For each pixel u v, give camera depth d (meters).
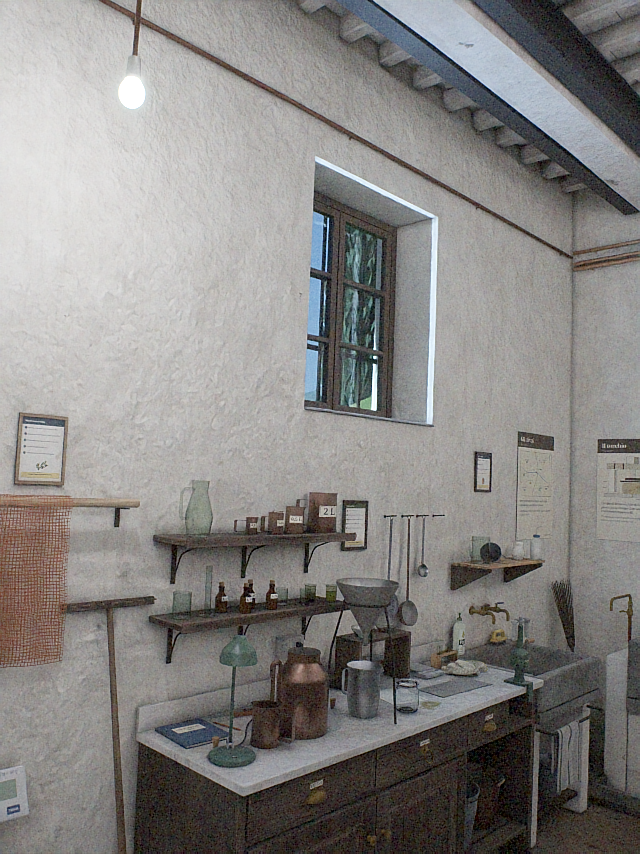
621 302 5.062
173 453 2.783
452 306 4.179
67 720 2.441
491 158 4.544
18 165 2.369
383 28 3.105
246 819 2.246
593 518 5.074
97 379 2.560
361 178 3.625
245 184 3.077
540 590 4.857
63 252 2.479
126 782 2.594
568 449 5.209
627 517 4.901
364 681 2.887
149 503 2.700
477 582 4.296
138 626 2.651
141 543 2.671
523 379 4.760
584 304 5.255
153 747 2.537
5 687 2.295
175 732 2.601
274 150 3.204
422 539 3.832
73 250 2.506
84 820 2.472
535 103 3.618
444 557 4.057
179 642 2.778
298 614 2.926
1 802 2.173
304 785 2.418
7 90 2.346
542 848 3.610
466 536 4.222
